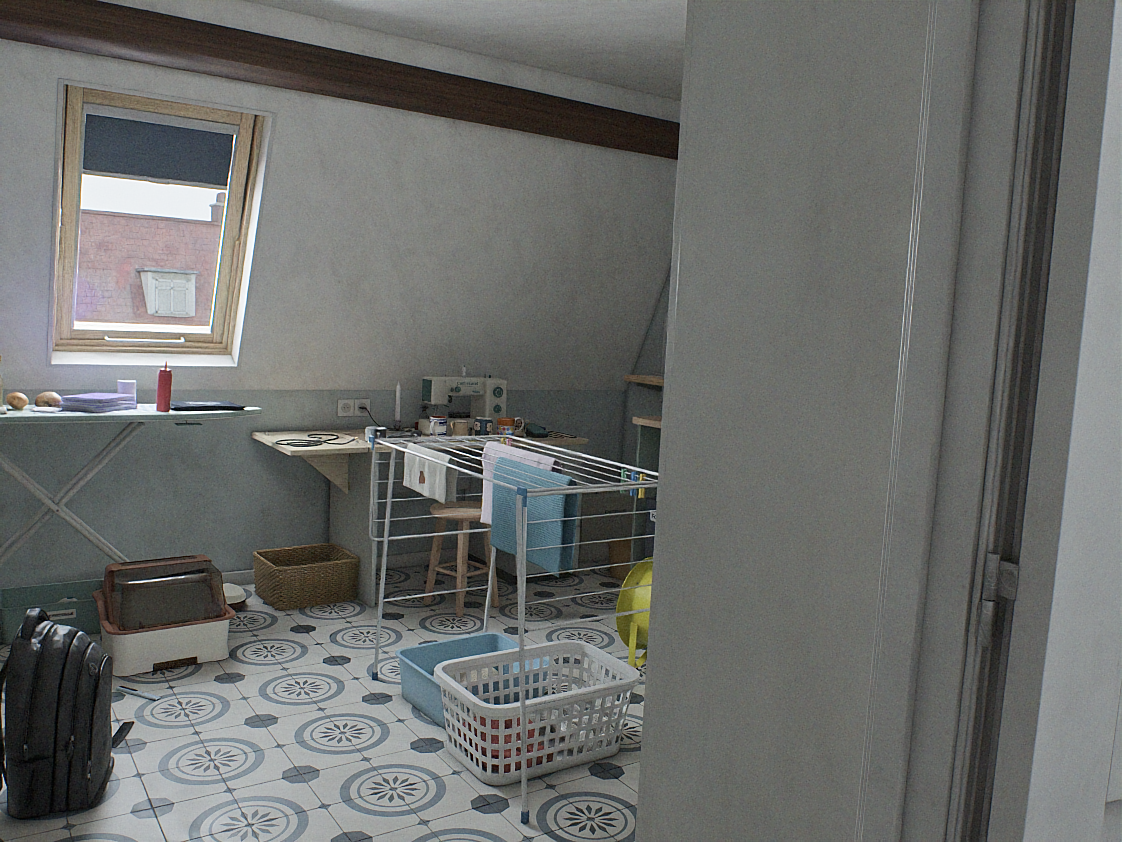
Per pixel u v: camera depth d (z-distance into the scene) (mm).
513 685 3111
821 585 1172
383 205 4203
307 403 4534
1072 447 813
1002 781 874
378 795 2571
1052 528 827
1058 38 862
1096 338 809
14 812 2327
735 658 1303
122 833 2310
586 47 3859
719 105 1309
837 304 1143
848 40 1120
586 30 3633
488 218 4512
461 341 4830
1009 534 914
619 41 3753
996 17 864
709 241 1332
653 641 1458
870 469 1106
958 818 924
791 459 1210
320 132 3883
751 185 1260
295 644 3699
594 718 2915
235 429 4353
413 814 2482
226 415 3872
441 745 2894
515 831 2426
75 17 3172
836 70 1136
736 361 1291
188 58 3407
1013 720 864
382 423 4768
